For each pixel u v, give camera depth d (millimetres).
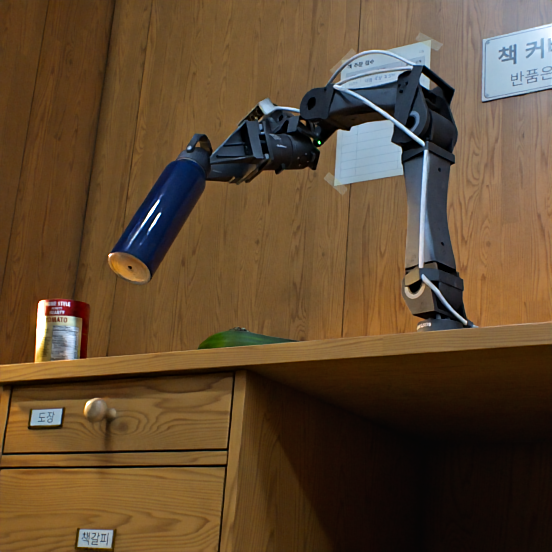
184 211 1630
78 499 1496
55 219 2466
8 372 1625
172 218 1605
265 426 1438
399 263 2054
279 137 1779
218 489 1377
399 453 1794
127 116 2585
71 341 1650
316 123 1786
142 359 1492
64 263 2477
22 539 1528
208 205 2359
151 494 1431
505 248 1946
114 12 2731
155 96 2555
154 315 2343
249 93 2397
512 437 1761
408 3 2238
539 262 1902
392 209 2101
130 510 1442
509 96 2037
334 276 2124
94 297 2456
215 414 1416
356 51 2272
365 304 2066
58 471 1531
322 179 2214
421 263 1475
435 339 1262
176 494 1410
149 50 2617
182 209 1625
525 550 1738
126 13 2705
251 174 1772
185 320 2292
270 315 2177
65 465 1528
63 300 1659
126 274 1588
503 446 1811
